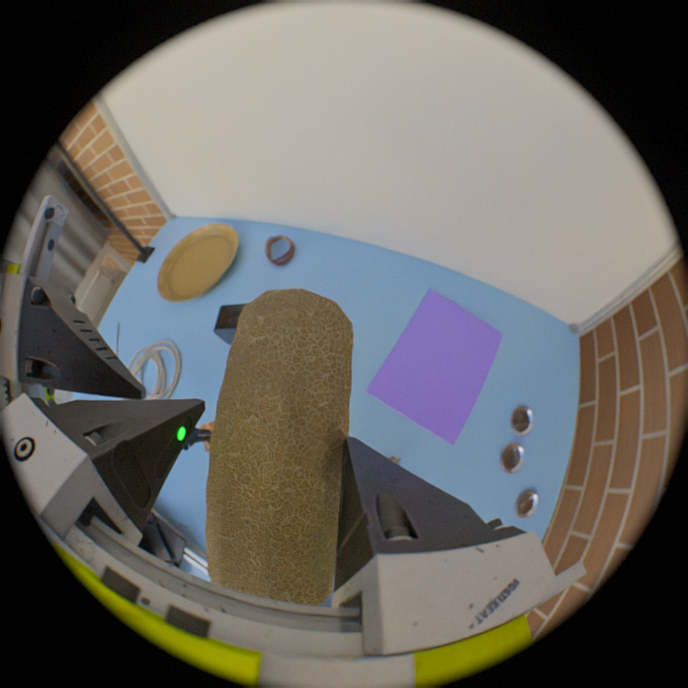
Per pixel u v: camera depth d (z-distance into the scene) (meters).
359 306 0.454
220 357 0.436
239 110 0.258
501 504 0.309
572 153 0.140
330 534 0.080
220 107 0.250
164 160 0.387
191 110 0.250
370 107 0.225
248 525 0.066
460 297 0.450
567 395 0.361
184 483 0.352
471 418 0.370
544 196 0.227
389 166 0.314
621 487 0.211
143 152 0.355
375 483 0.062
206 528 0.073
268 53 0.150
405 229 0.430
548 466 0.319
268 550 0.062
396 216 0.409
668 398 0.153
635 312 0.297
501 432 0.356
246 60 0.159
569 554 0.248
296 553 0.066
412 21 0.079
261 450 0.077
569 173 0.168
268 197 0.466
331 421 0.092
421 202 0.357
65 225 0.511
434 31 0.085
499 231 0.332
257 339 0.096
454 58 0.113
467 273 0.461
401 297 0.456
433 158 0.271
